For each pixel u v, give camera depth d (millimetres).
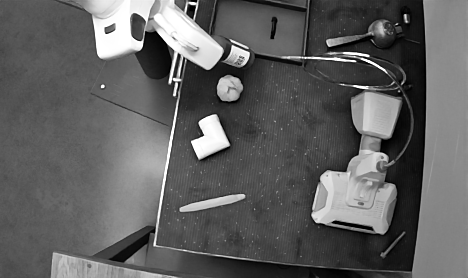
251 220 645
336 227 655
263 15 705
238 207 646
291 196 657
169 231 629
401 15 741
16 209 1442
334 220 630
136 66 1578
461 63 208
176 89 853
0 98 1510
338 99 694
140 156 1530
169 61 1494
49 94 1536
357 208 629
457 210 194
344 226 632
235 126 669
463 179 193
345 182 631
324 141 679
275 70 692
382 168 556
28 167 1476
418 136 698
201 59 427
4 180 1455
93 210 1477
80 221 1464
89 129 1528
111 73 1563
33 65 1549
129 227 1480
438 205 215
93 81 1563
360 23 726
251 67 689
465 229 182
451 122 215
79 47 1582
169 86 1576
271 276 1306
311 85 694
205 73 679
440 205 213
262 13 705
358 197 622
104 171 1507
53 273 596
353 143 683
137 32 376
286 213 652
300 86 692
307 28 690
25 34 1569
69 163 1498
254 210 648
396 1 745
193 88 673
